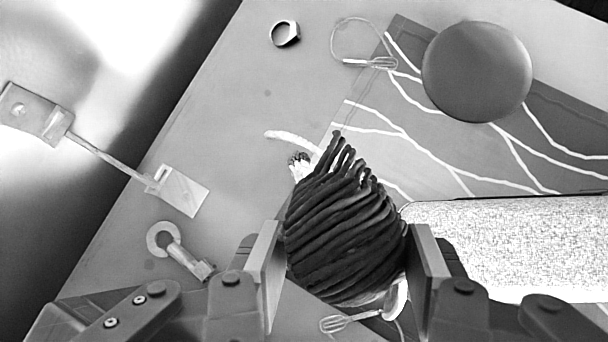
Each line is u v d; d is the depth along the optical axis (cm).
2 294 29.7
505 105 28.2
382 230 13.2
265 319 12.0
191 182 30.4
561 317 9.1
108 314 9.6
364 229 12.1
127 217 30.7
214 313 9.5
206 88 31.8
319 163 15.0
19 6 20.4
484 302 9.7
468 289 10.0
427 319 11.5
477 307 9.5
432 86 29.0
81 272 30.4
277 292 13.5
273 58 31.6
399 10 31.1
